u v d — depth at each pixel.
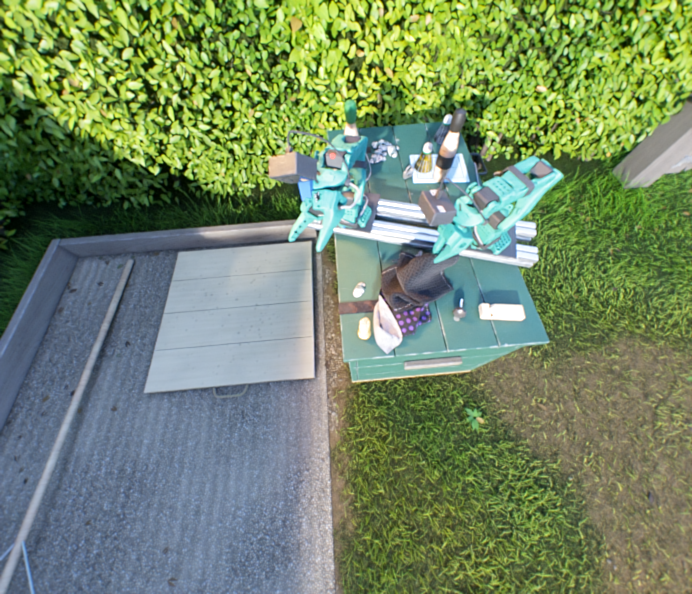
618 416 1.041
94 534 0.929
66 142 1.114
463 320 0.666
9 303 1.348
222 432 1.061
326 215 0.445
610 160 1.708
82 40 0.943
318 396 1.113
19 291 1.298
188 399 1.119
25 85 0.914
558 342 1.194
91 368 1.146
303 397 1.112
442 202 0.502
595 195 1.578
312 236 1.468
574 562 0.871
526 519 0.919
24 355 1.178
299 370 1.135
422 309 0.679
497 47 1.167
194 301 1.292
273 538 0.913
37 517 0.954
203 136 1.167
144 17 0.962
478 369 1.150
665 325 1.210
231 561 0.889
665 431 1.030
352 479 0.985
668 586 0.842
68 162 1.206
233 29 1.028
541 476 0.969
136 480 0.996
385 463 1.005
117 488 0.987
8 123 1.007
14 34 0.817
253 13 0.942
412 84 1.254
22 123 1.152
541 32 1.060
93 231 1.487
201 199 1.639
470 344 0.638
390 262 0.747
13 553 0.850
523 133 1.664
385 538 0.909
